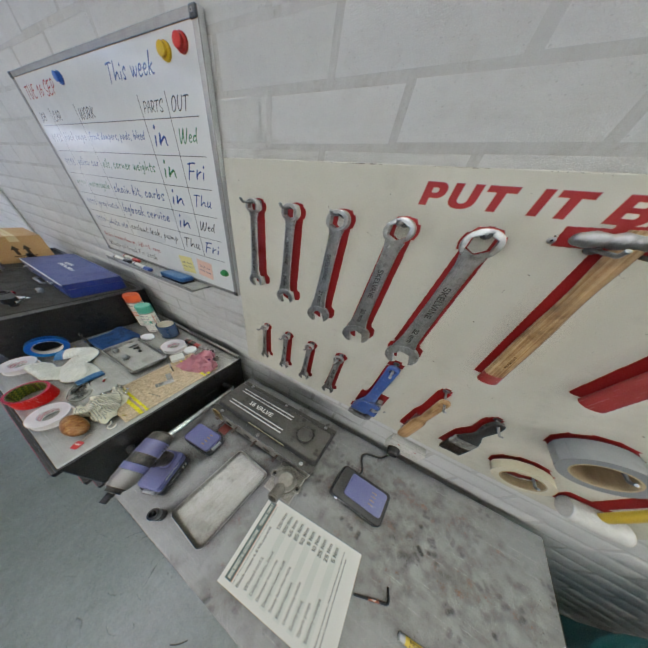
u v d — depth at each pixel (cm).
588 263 26.5
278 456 66.8
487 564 57.5
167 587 93.7
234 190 46.7
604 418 35.9
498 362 35.9
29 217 149.9
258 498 64.9
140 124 51.1
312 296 53.4
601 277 24.3
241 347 99.1
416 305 41.0
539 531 67.3
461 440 52.5
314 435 67.3
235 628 45.3
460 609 50.5
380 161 33.3
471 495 74.7
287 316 63.2
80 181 81.5
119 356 90.1
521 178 25.2
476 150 27.7
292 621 46.7
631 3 18.4
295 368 78.9
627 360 30.1
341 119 32.7
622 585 62.3
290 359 76.9
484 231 27.6
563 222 25.6
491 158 27.4
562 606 88.5
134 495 62.5
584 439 38.5
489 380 38.2
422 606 50.3
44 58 53.9
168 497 62.9
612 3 18.7
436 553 58.4
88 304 93.9
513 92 23.8
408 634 46.8
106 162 66.4
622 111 21.3
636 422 33.9
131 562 98.8
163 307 119.8
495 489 66.0
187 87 40.3
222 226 57.2
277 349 77.5
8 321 77.6
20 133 86.0
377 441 85.9
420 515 65.3
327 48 29.1
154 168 57.3
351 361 60.5
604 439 37.9
